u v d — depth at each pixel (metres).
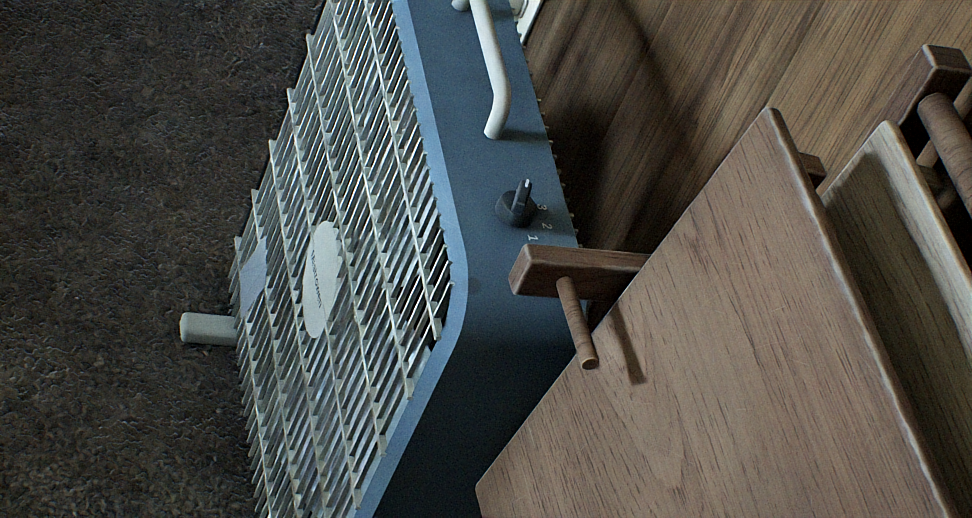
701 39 1.656
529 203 1.453
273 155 1.897
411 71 1.549
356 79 1.678
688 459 1.230
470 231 1.429
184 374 1.947
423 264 1.464
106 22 2.272
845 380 1.114
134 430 1.879
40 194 2.052
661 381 1.271
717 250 1.243
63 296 1.966
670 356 1.267
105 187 2.089
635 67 1.767
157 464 1.860
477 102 1.535
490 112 1.531
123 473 1.840
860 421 1.096
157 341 1.965
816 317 1.146
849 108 1.440
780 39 1.538
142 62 2.245
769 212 1.203
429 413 1.463
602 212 1.804
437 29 1.583
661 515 1.244
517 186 1.481
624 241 1.759
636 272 1.333
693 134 1.656
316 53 1.796
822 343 1.137
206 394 1.939
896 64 1.389
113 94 2.192
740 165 1.238
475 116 1.522
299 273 1.768
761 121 1.227
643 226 1.727
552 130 1.920
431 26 1.583
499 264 1.417
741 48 1.593
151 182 2.117
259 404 1.855
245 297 1.932
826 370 1.130
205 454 1.887
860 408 1.098
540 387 1.463
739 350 1.204
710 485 1.205
